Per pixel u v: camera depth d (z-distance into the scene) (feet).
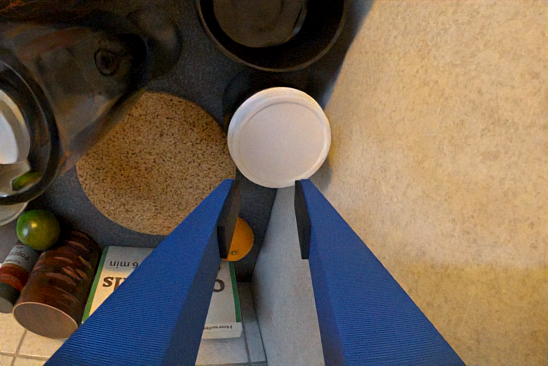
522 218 0.297
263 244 1.362
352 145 0.717
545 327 0.241
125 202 1.058
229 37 0.839
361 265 0.167
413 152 0.508
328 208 0.249
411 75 0.524
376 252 0.579
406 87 0.537
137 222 1.116
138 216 1.103
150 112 0.914
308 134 0.664
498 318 0.302
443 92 0.444
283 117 0.629
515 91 0.316
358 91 0.709
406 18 0.538
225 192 0.283
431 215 0.451
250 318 1.315
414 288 0.460
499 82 0.340
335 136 0.806
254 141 0.642
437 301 0.407
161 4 0.781
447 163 0.429
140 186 1.040
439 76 0.453
